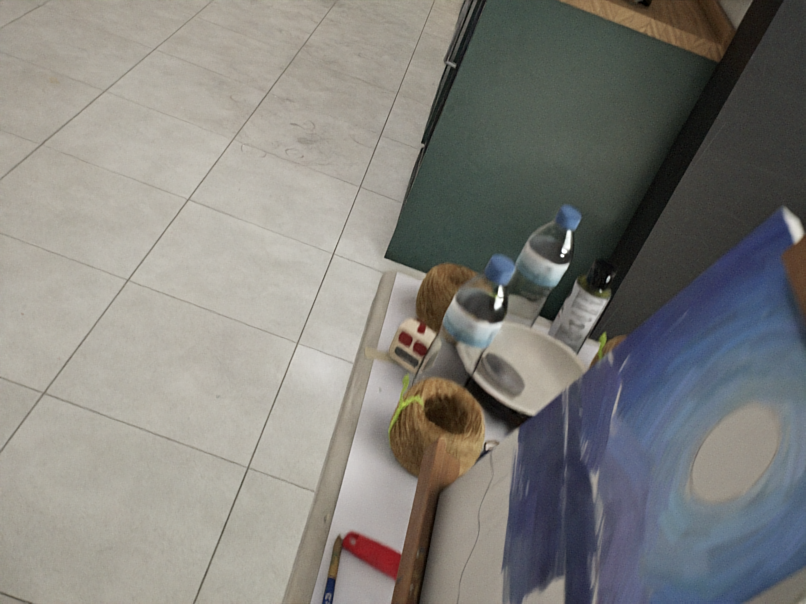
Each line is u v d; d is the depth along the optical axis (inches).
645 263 94.57
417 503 33.74
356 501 36.57
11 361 76.36
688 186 89.85
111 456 71.75
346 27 168.26
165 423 76.31
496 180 101.23
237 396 81.62
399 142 135.65
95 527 66.12
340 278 101.83
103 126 111.87
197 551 67.26
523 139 98.46
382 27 174.73
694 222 91.57
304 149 123.97
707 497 21.28
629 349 29.13
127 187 102.81
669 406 25.08
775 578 17.99
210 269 95.46
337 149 127.15
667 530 21.74
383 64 159.13
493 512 29.83
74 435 72.25
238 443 77.13
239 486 73.50
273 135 124.36
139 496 69.54
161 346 83.68
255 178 113.52
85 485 68.77
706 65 91.81
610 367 29.43
